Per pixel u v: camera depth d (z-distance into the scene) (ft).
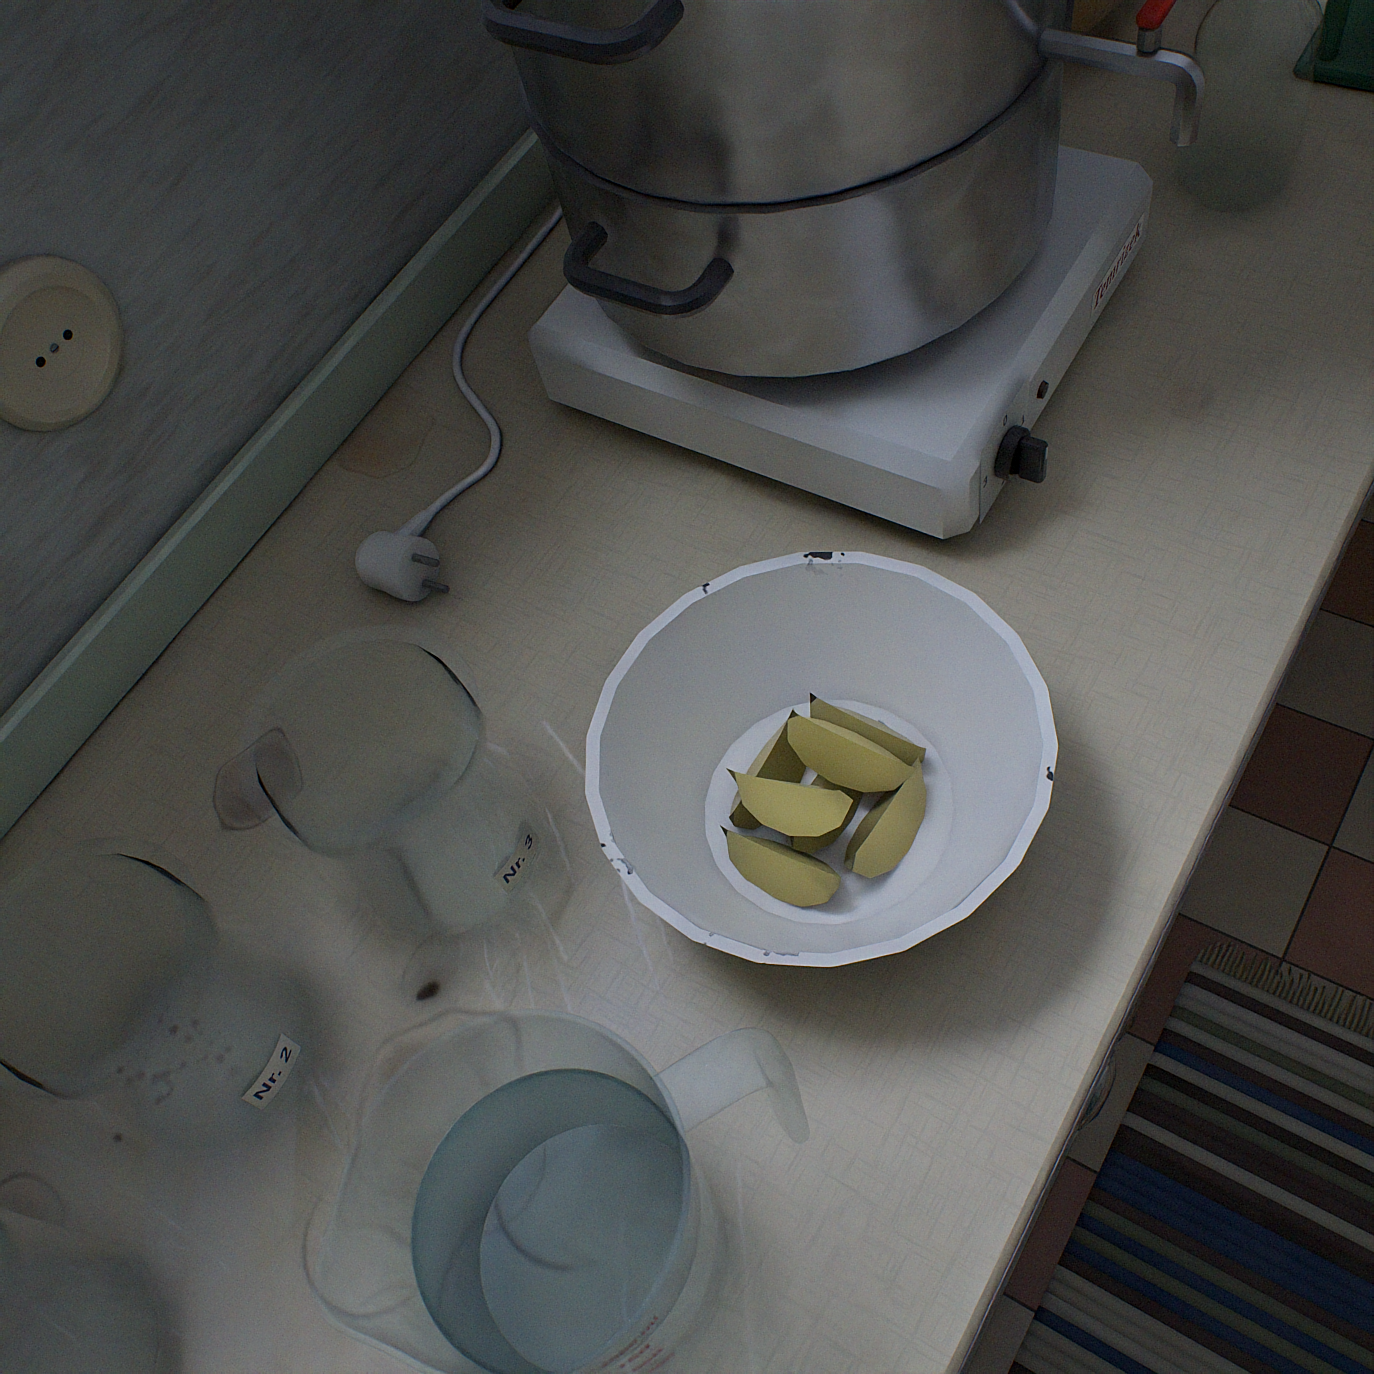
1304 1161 4.390
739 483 2.508
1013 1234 1.782
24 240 2.037
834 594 2.134
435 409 2.745
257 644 2.511
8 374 2.067
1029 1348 4.256
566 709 2.319
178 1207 1.991
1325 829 4.959
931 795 2.098
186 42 2.142
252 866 2.268
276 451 2.585
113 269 2.185
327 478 2.698
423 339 2.820
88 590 2.384
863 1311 1.762
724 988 2.017
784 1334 1.764
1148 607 2.224
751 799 2.042
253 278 2.434
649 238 2.022
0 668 2.289
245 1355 1.868
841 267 1.988
